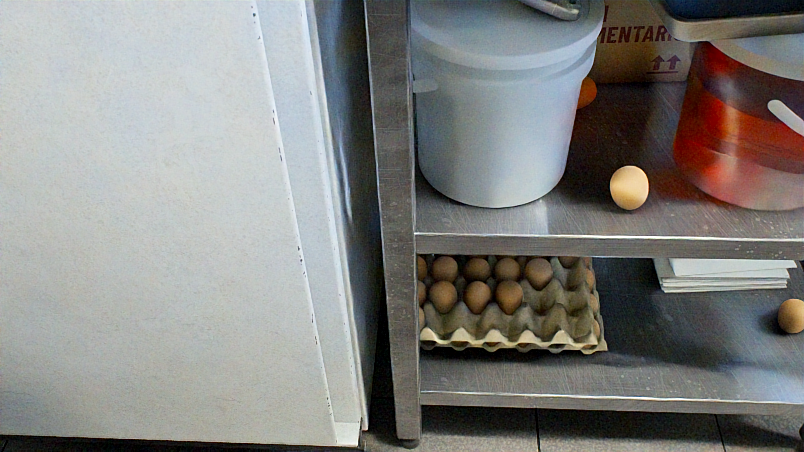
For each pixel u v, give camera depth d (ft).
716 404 3.601
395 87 2.399
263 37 2.199
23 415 3.626
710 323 3.907
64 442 4.178
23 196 2.558
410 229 2.854
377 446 4.091
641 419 4.148
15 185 2.523
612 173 3.097
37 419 3.646
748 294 4.033
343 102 2.908
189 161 2.401
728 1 2.675
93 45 2.113
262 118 2.262
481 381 3.710
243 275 2.787
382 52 2.310
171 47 2.103
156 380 3.334
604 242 2.862
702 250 2.862
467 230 2.895
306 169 2.555
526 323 3.658
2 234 2.702
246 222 2.585
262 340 3.073
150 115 2.278
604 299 4.045
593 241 2.862
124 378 3.338
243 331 3.036
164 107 2.254
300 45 2.211
